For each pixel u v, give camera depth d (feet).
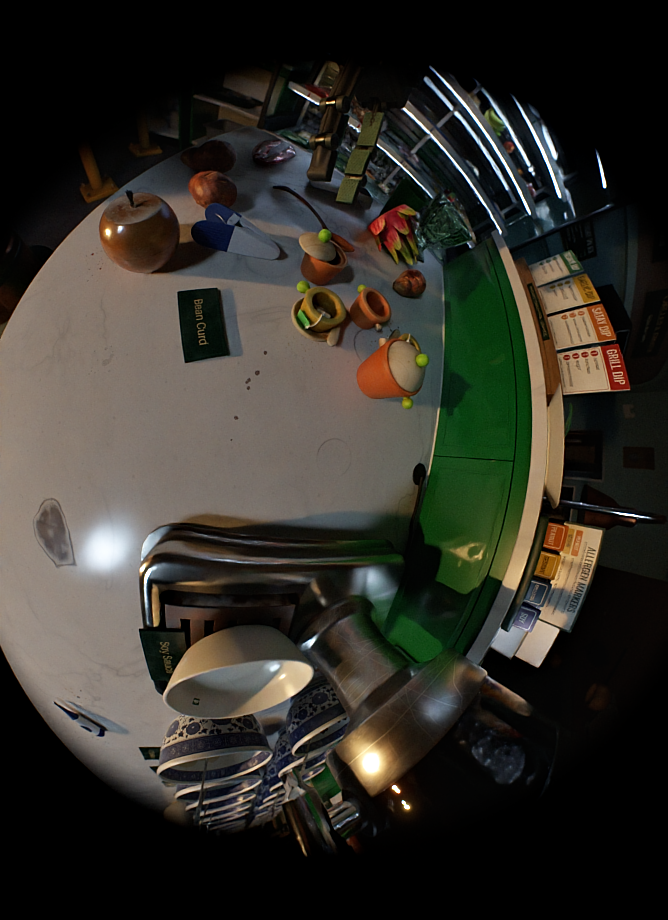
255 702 0.337
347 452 0.811
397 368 0.603
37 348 0.196
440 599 0.803
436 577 0.874
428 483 1.115
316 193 0.614
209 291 0.474
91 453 0.348
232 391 0.571
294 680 0.394
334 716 0.529
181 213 0.343
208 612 0.420
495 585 0.610
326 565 0.629
